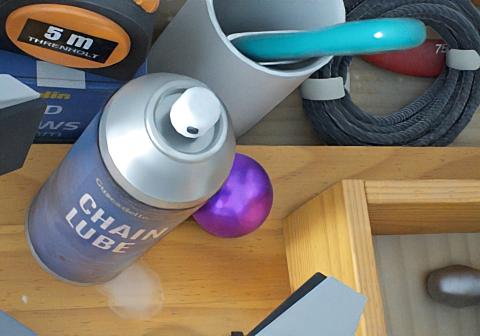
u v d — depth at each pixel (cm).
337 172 64.5
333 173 64.4
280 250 61.8
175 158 43.7
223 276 60.1
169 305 58.6
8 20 49.6
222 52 57.6
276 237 61.9
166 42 63.1
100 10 48.3
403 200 57.0
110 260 52.8
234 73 58.4
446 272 62.0
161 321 58.2
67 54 51.8
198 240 60.2
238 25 67.7
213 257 60.3
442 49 72.7
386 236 63.4
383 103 72.6
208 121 42.9
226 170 46.1
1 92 17.8
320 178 64.0
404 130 69.0
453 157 67.6
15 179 57.7
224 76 59.1
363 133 67.4
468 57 70.4
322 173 64.1
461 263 64.7
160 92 44.2
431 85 74.4
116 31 49.2
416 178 66.3
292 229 61.0
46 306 56.3
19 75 53.0
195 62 60.0
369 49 48.8
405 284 63.0
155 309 58.3
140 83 45.4
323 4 61.2
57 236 53.0
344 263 55.7
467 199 58.4
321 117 67.0
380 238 63.3
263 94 60.0
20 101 18.1
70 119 57.7
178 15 62.2
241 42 57.7
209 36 57.9
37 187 58.0
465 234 65.3
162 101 44.6
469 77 70.8
